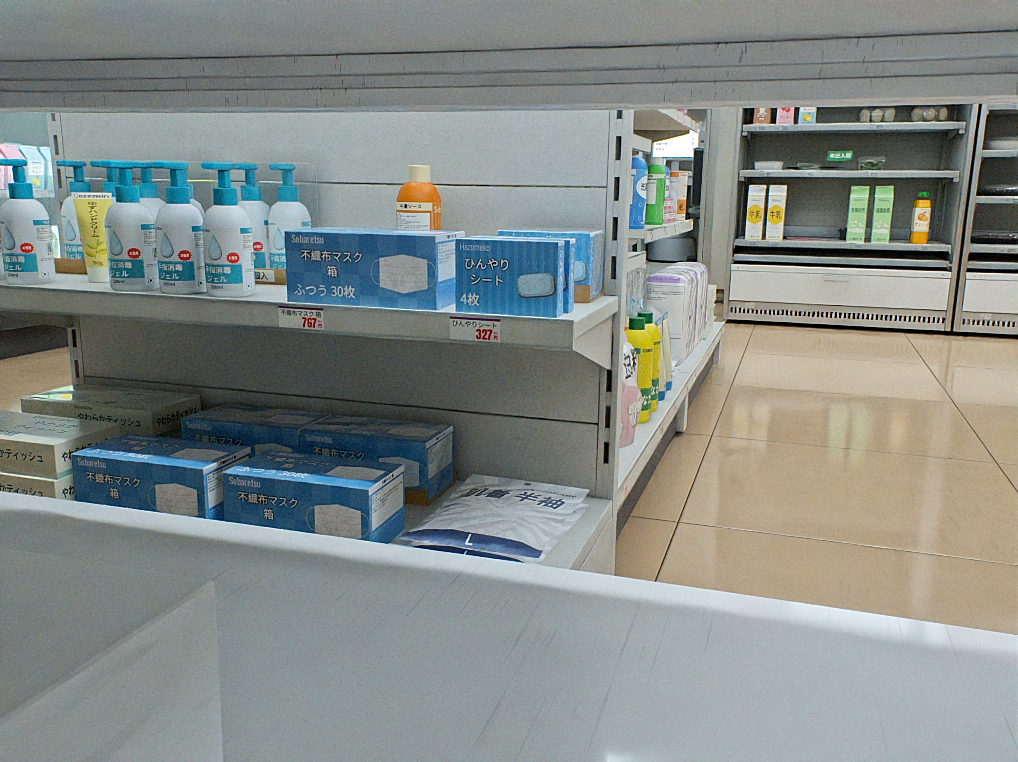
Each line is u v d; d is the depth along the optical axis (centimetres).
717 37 65.1
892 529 154.1
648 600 73.1
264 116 126.5
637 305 238.5
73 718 33.0
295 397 133.9
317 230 104.3
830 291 378.9
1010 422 229.0
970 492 174.2
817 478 180.9
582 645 65.7
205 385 138.4
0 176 295.2
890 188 375.0
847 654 65.2
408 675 61.3
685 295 209.4
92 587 39.8
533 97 71.8
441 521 102.2
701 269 237.0
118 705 35.3
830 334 368.7
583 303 108.0
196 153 131.0
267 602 71.7
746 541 147.4
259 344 134.0
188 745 39.8
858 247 377.7
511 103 72.5
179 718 39.0
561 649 65.1
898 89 64.1
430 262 99.2
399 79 75.9
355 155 123.4
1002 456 198.8
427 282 99.8
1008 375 289.3
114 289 113.4
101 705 34.4
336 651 64.3
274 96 78.5
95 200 120.2
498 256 96.3
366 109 77.8
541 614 70.4
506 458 125.4
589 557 109.0
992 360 315.4
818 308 383.0
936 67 64.0
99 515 90.1
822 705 58.7
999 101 65.0
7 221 116.0
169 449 112.7
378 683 60.3
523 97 72.1
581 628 68.2
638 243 727.3
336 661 63.0
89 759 34.0
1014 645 67.2
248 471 104.5
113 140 134.8
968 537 151.2
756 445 203.9
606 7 55.1
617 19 58.8
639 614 70.7
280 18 60.7
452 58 73.2
